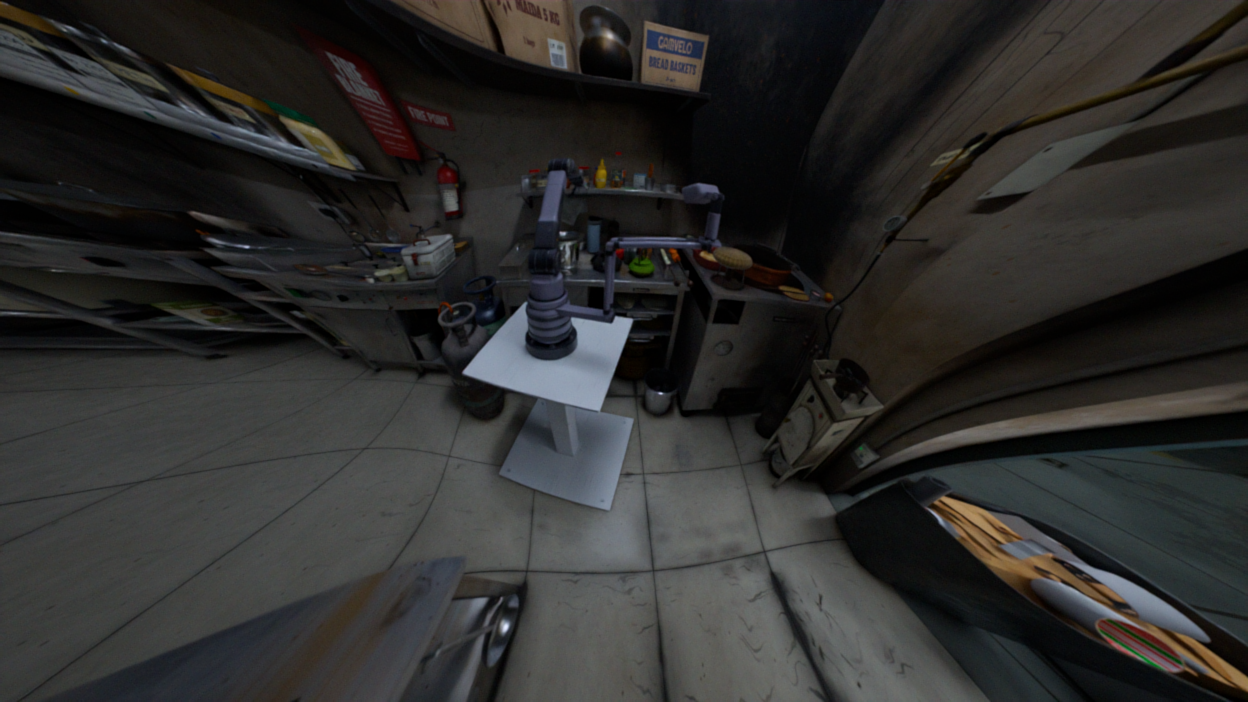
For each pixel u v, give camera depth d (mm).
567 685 762
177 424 1427
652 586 952
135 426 1427
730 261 1194
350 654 418
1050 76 815
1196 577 1340
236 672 427
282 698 406
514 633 819
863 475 1160
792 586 973
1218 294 641
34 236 1338
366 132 1327
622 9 1116
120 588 997
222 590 956
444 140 1341
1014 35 886
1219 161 604
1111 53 766
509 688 761
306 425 1398
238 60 1250
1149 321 670
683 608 893
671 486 1427
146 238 1531
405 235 1658
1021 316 692
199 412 1478
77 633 943
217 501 1146
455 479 1248
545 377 945
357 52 1193
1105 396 693
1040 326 689
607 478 1429
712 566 1030
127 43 1269
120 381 1647
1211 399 676
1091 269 648
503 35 973
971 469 1555
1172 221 614
